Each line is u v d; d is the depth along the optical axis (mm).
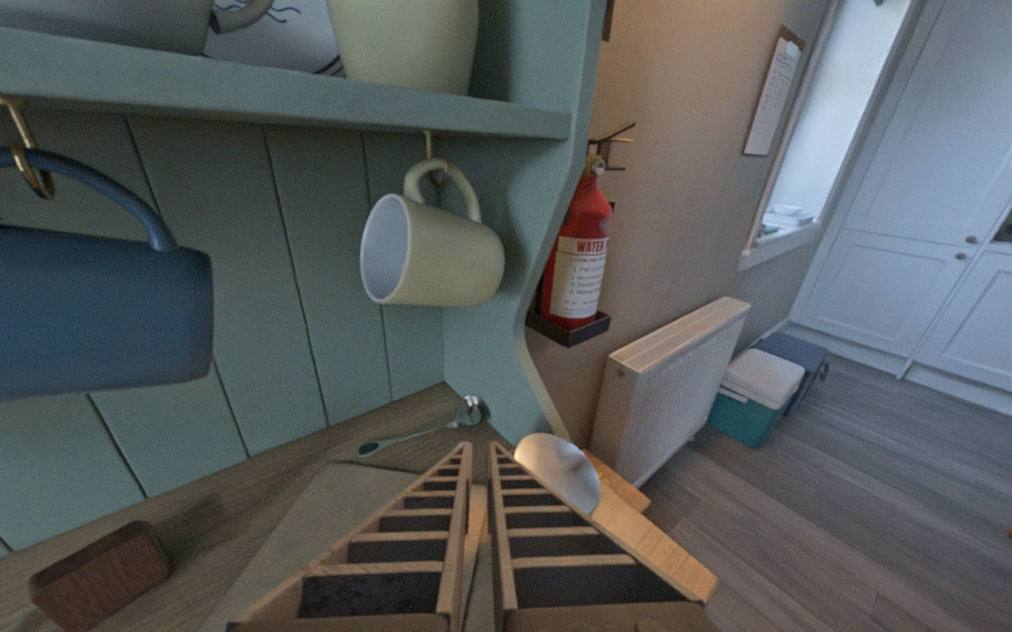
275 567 333
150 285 173
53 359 154
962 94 1890
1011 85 1774
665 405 1154
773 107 1119
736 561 1224
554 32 284
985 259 1955
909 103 2027
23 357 148
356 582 68
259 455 453
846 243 2369
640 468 1222
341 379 487
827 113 1959
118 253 173
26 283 147
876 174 2190
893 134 2100
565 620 57
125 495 377
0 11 140
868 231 2276
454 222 277
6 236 152
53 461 331
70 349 156
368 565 71
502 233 395
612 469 1062
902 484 1559
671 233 1020
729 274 1481
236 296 375
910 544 1312
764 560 1232
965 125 1906
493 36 335
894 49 1765
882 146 2144
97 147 280
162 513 379
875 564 1240
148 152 298
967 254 1998
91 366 164
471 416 533
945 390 2219
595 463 1010
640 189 840
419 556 81
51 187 167
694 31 753
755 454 1673
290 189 371
